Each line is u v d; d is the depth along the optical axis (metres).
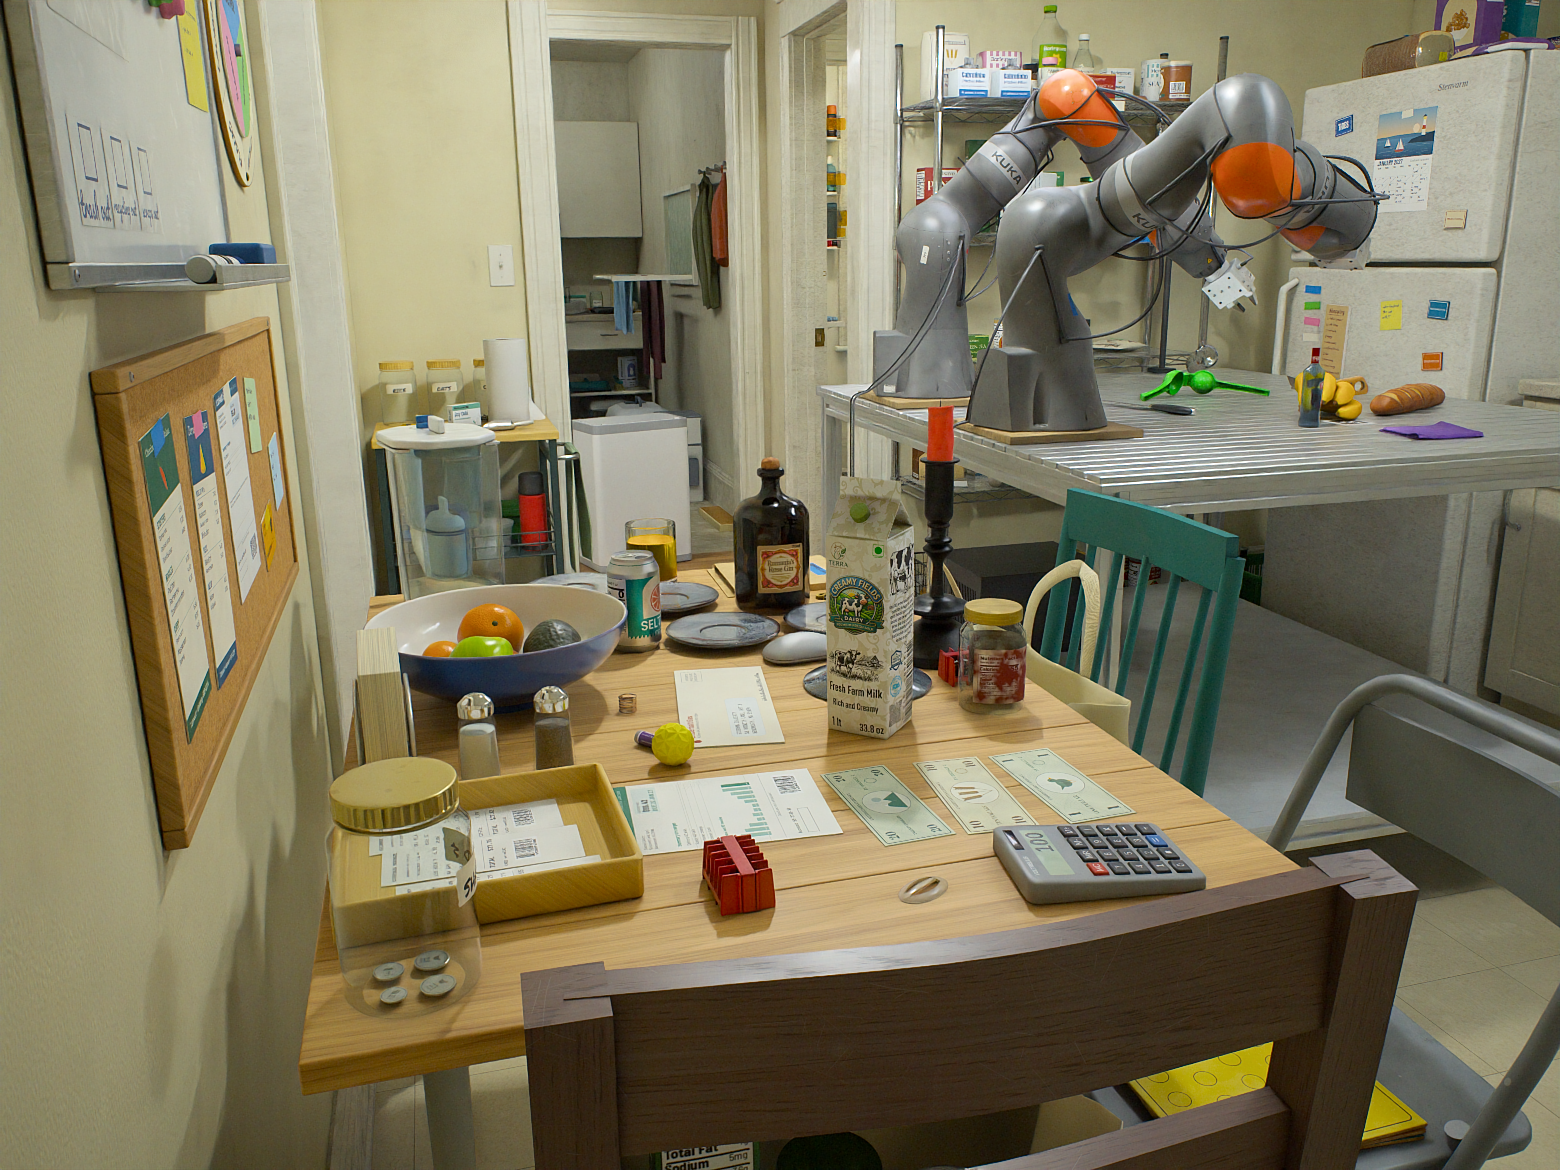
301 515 1.748
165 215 0.933
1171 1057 0.552
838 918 0.918
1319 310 3.510
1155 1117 1.121
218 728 0.959
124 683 0.745
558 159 7.495
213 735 0.937
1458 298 3.035
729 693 1.388
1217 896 0.553
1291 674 2.958
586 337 7.441
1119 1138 0.592
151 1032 0.739
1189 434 2.348
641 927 0.909
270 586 1.302
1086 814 1.079
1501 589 3.148
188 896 0.863
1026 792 1.127
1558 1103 1.810
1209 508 1.990
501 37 3.300
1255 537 4.365
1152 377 3.427
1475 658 3.259
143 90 0.893
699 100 5.934
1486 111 2.911
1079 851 0.975
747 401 5.093
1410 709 2.723
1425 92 3.080
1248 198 1.942
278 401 1.471
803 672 1.461
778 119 4.689
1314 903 0.560
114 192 0.779
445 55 3.273
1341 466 2.032
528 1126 1.793
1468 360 3.025
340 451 2.769
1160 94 3.575
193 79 1.098
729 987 0.492
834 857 1.011
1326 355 3.485
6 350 0.588
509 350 3.228
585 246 7.960
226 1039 0.948
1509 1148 1.093
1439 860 2.533
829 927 0.906
